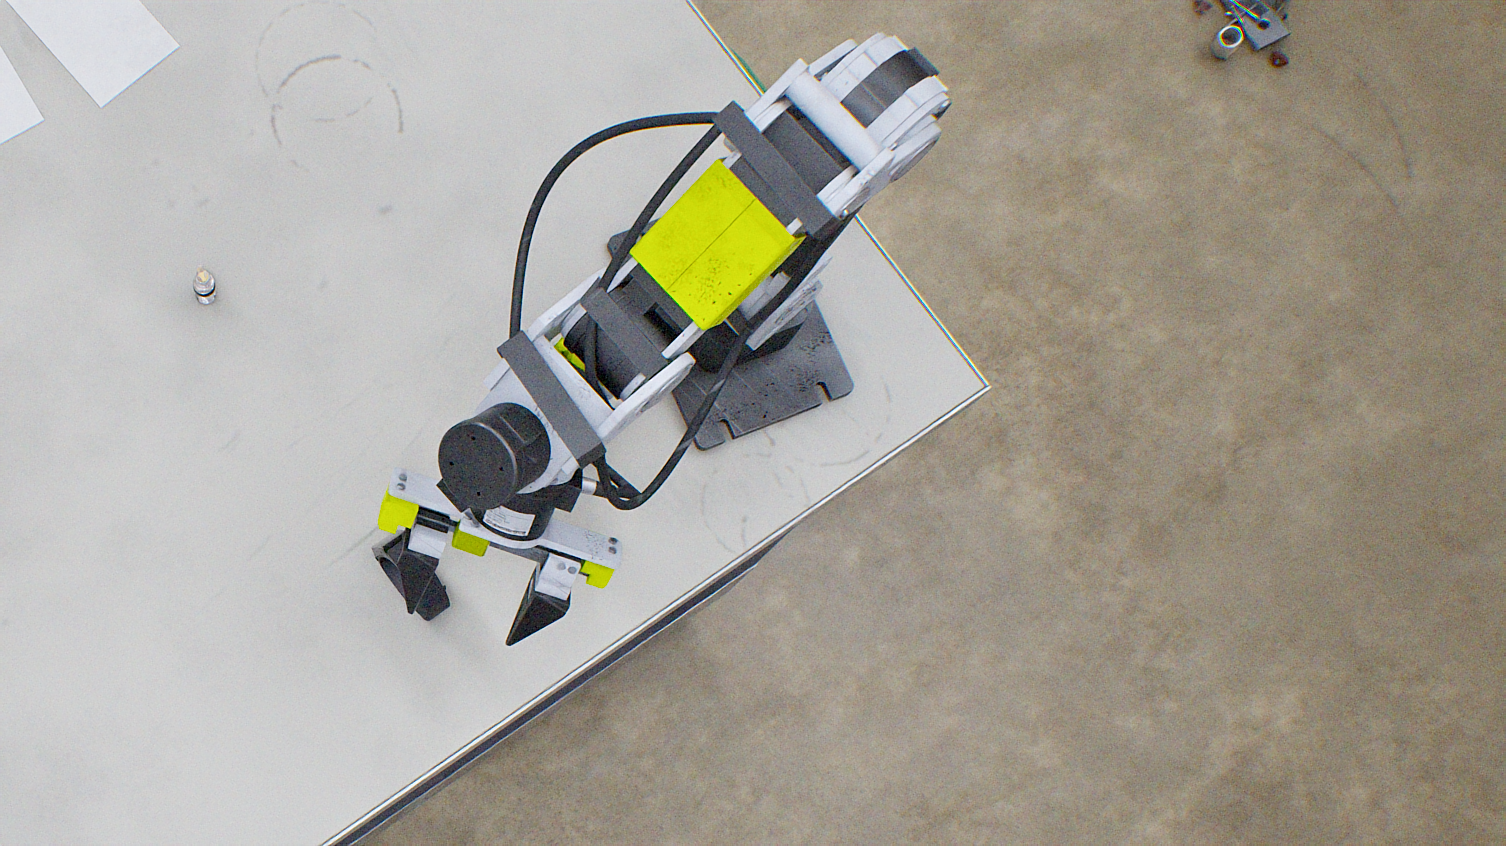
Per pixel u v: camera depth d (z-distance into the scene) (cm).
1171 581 237.5
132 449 147.5
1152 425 241.3
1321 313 244.2
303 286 150.0
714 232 115.4
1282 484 239.9
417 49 153.8
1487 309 244.3
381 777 142.7
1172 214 246.7
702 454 147.5
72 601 145.2
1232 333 243.7
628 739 233.7
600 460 124.2
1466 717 234.3
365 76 153.4
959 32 251.5
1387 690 234.9
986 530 238.7
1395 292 244.7
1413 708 234.5
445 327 149.4
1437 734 233.9
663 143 152.3
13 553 145.9
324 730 143.4
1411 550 238.3
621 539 146.2
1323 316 244.1
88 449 147.5
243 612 145.1
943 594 237.2
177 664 144.3
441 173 151.8
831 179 112.0
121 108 152.9
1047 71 250.5
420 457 147.4
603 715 234.2
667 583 145.5
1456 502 239.5
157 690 143.9
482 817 231.9
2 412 148.0
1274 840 231.4
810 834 231.5
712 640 236.0
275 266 150.3
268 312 149.6
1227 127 249.0
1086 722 234.1
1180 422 241.4
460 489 121.4
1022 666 235.5
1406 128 249.0
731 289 115.7
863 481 239.9
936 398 148.3
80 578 145.6
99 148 152.2
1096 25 251.7
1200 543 238.4
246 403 148.2
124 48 153.7
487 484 120.0
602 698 234.6
